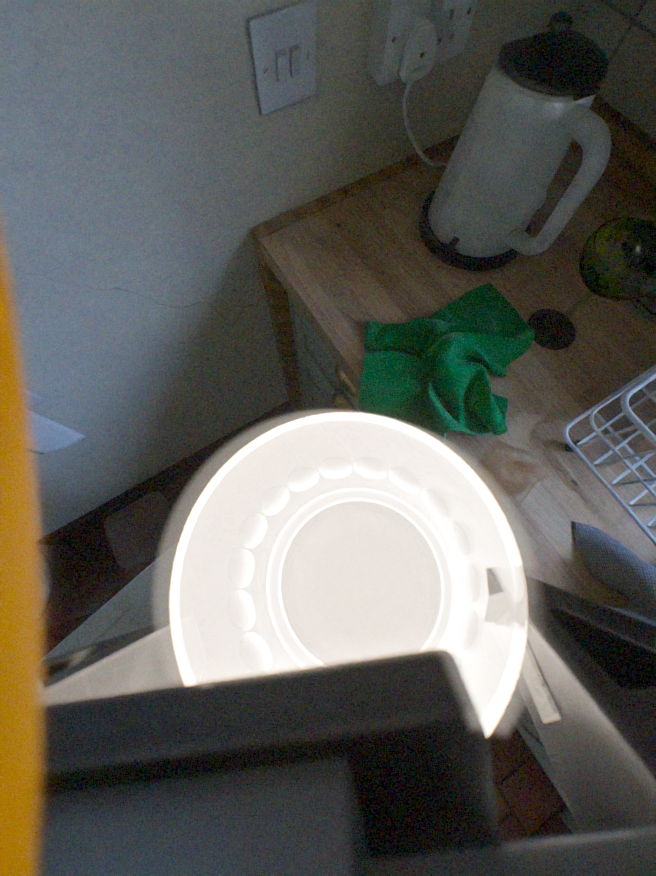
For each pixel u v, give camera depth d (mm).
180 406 926
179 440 1088
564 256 565
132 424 875
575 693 54
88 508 1143
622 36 540
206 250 571
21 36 298
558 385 494
